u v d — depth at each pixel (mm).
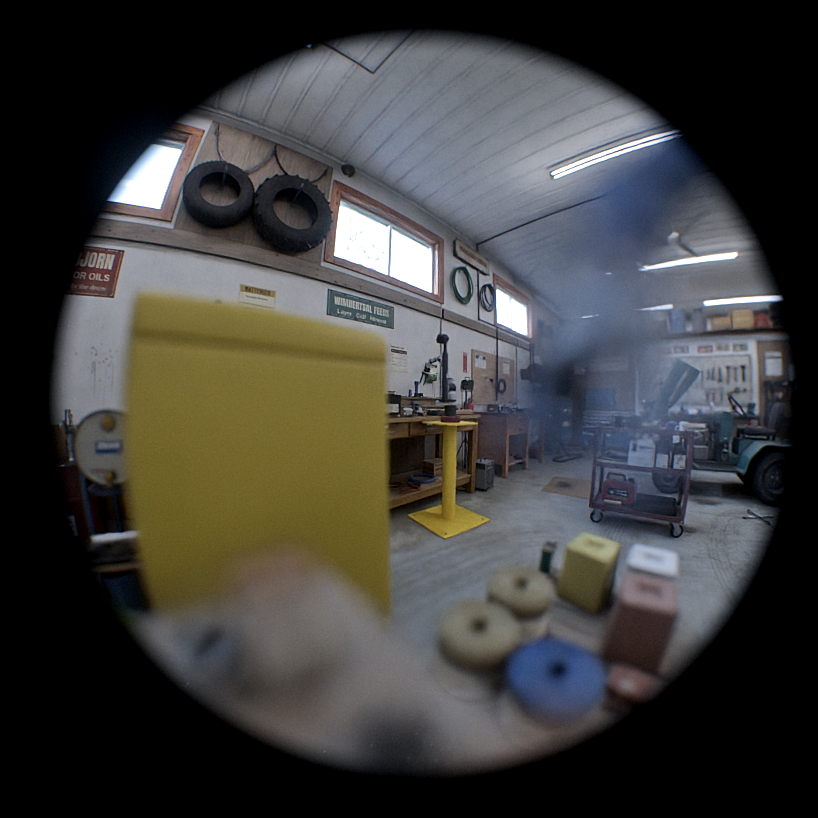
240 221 1741
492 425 3701
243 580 211
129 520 1255
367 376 953
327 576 384
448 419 2151
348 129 1920
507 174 2490
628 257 131
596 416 5134
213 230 1608
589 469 3796
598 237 156
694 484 2611
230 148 1562
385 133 2000
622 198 143
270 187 1700
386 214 2771
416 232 3136
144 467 462
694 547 1353
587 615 890
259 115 1585
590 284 137
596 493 105
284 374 730
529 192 2737
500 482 3302
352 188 2422
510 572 929
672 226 150
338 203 2329
